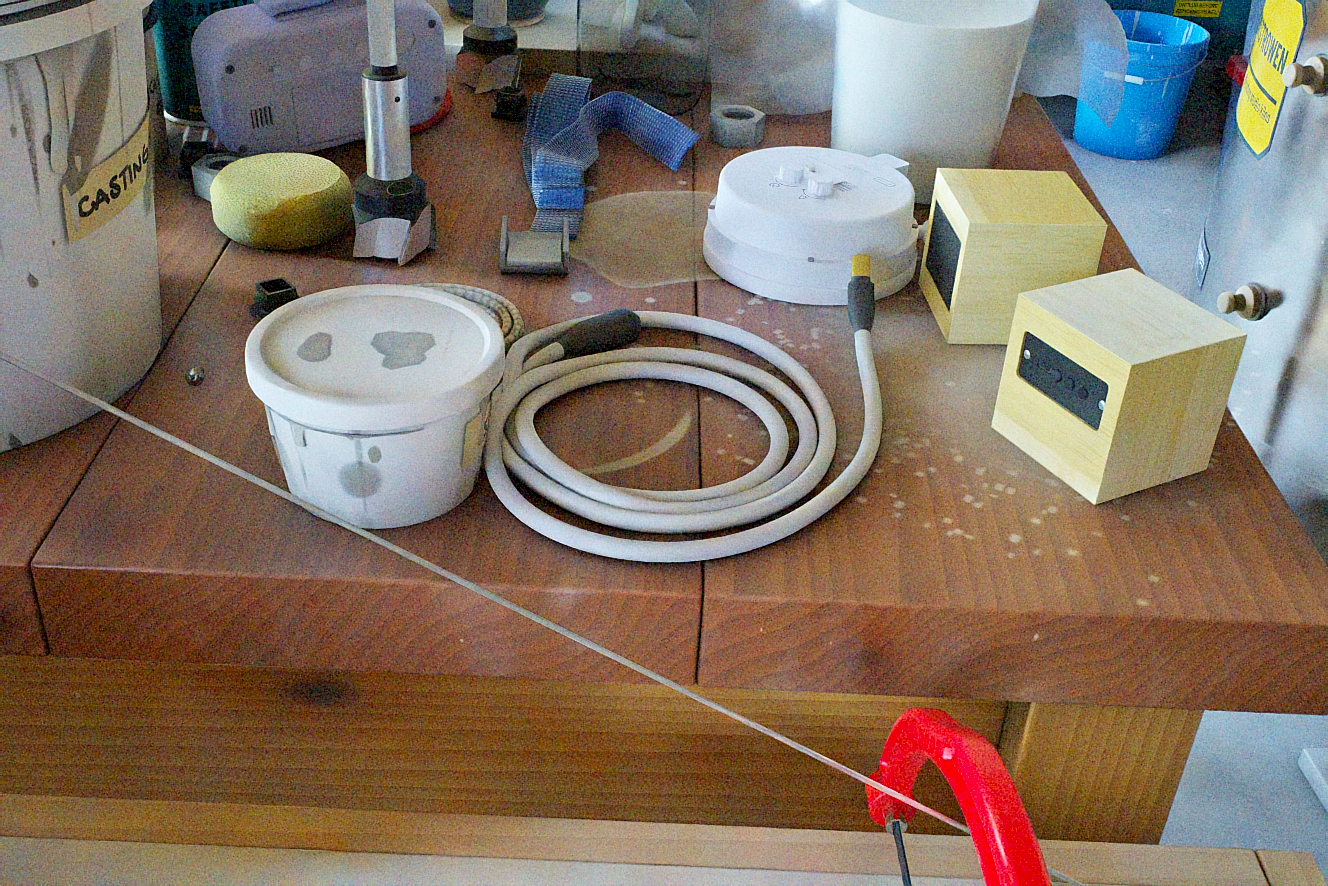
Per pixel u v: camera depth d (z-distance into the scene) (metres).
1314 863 0.541
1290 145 1.482
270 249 0.724
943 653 0.523
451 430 0.517
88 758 0.631
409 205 0.707
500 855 0.523
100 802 0.534
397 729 0.620
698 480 0.571
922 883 0.520
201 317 0.661
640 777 0.634
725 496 0.552
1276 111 1.508
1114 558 0.541
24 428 0.561
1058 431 0.578
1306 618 0.516
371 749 0.627
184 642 0.523
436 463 0.522
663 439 0.593
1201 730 1.682
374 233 0.710
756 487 0.554
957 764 0.432
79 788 0.641
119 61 0.541
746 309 0.697
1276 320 1.524
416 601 0.512
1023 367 0.590
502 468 0.553
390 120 0.687
